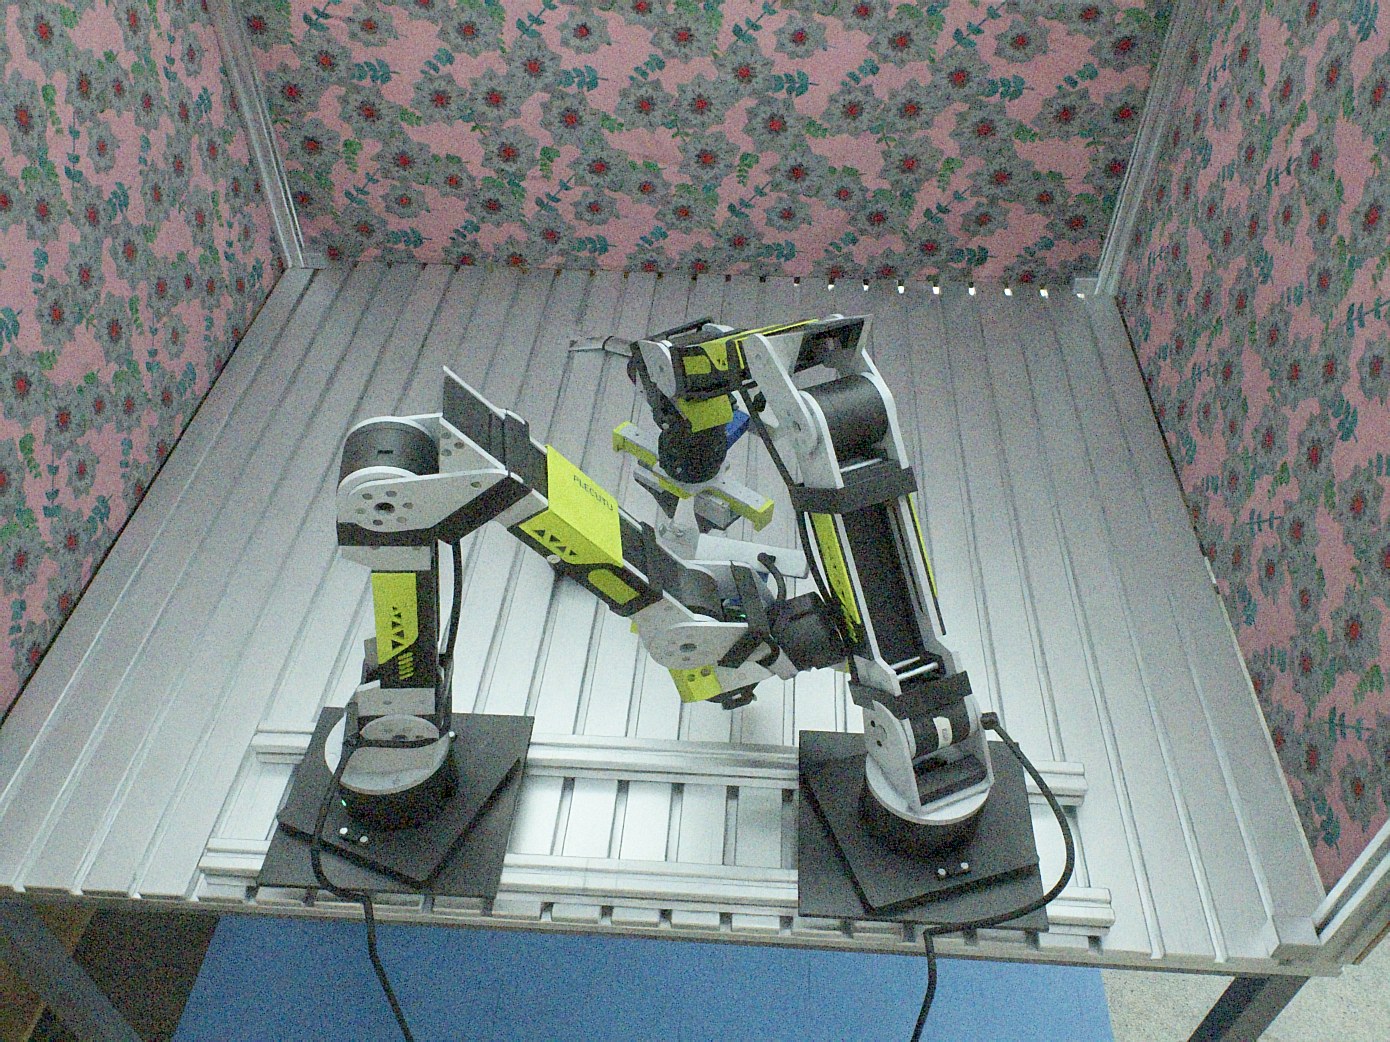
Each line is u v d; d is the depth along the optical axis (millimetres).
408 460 753
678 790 1104
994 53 1500
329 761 975
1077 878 1040
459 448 729
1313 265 1103
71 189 1222
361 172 1673
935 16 1472
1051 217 1656
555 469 804
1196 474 1361
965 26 1478
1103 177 1609
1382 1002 1780
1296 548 1104
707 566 916
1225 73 1347
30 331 1165
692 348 1022
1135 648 1233
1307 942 957
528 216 1705
